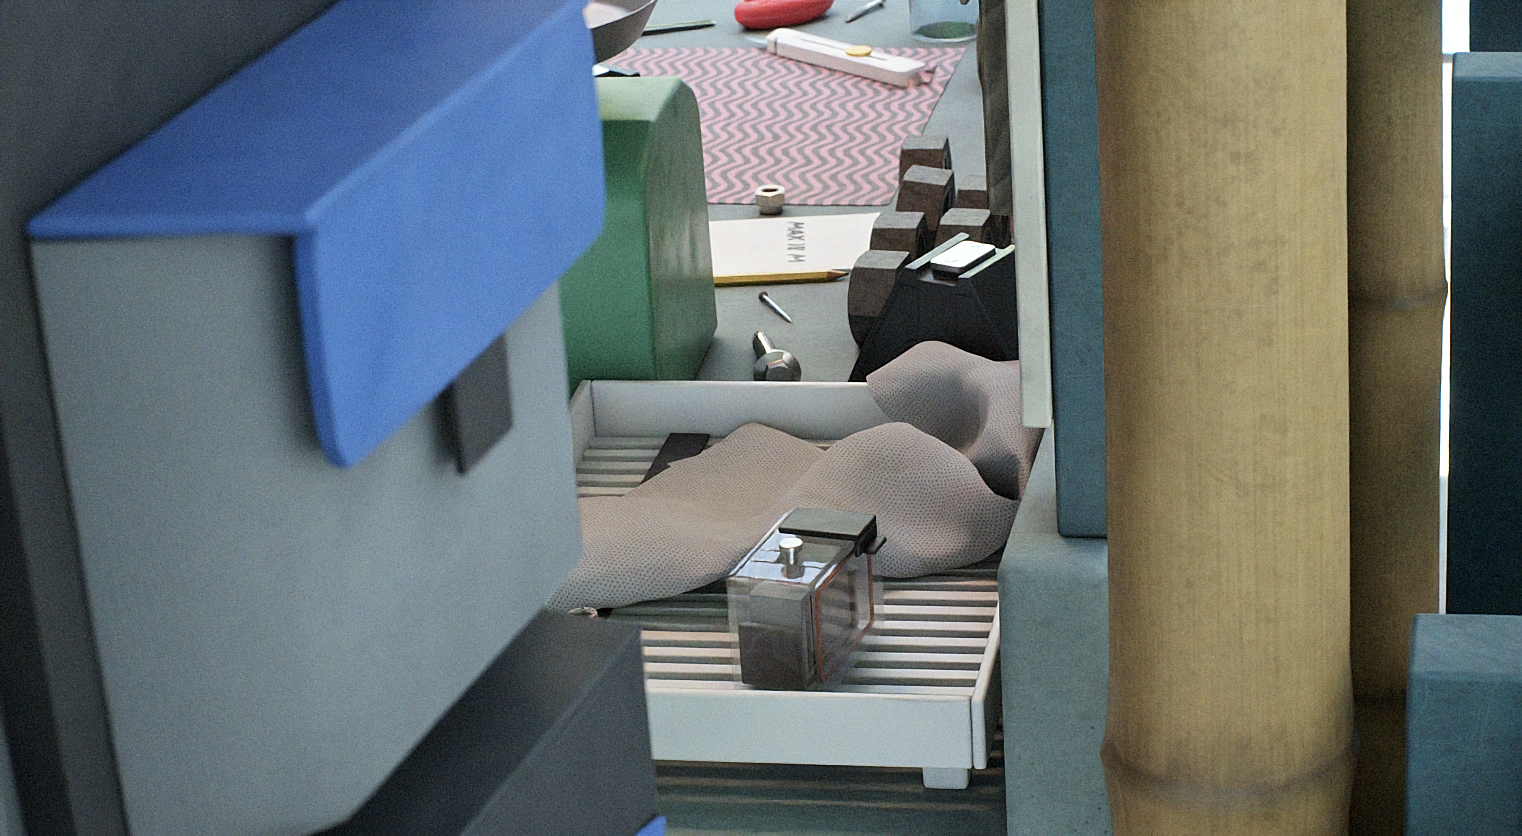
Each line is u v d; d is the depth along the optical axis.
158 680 0.685
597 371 1.844
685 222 1.923
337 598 0.682
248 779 0.695
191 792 0.696
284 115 0.680
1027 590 1.381
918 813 1.479
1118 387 1.160
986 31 1.376
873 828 1.470
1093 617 1.380
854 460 1.684
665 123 1.866
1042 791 1.414
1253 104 1.096
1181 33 1.091
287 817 0.699
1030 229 1.345
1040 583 1.379
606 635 0.814
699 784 1.516
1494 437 1.883
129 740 0.692
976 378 1.735
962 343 1.834
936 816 1.476
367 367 0.662
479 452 0.714
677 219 1.900
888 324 1.859
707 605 1.638
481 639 0.742
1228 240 1.113
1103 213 1.149
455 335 0.696
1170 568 1.163
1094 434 1.377
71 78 0.655
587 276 1.828
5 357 0.648
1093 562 1.376
